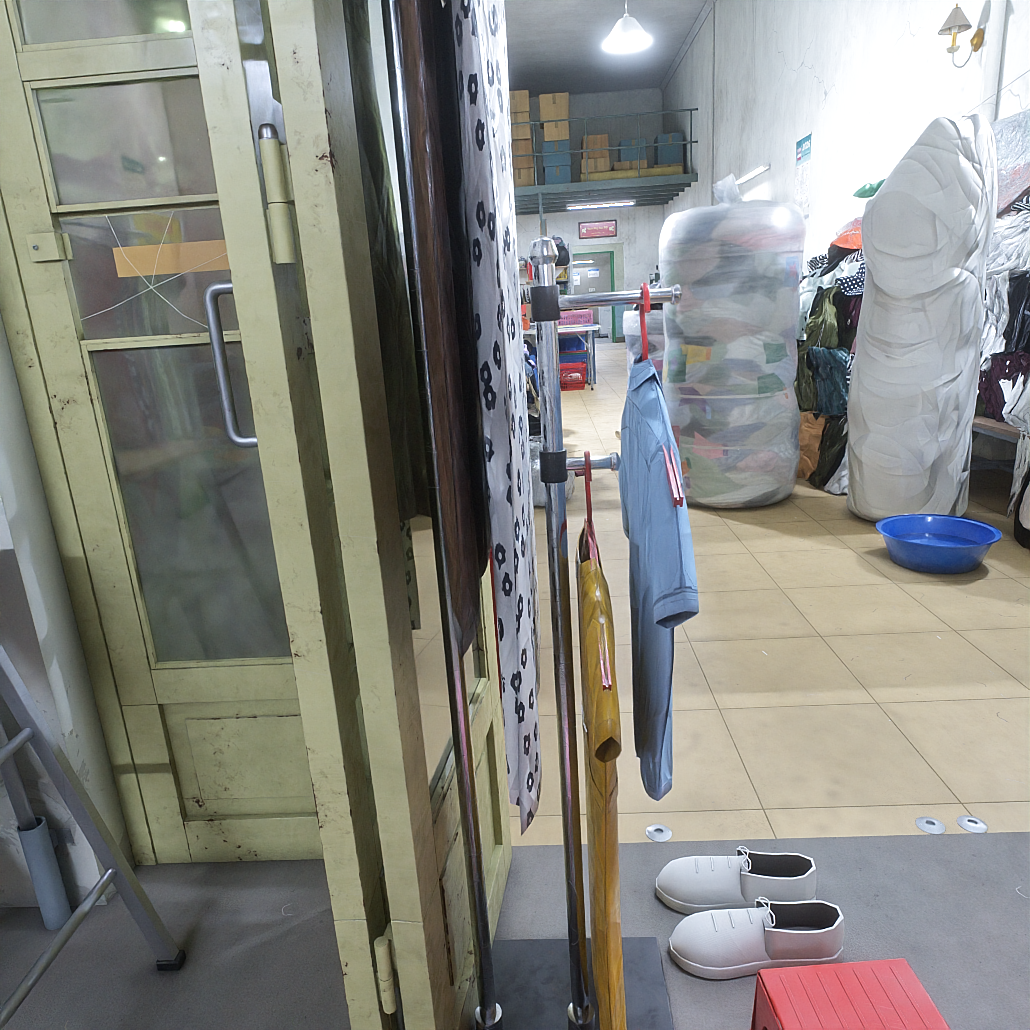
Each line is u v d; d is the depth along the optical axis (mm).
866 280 3188
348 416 708
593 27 10899
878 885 1341
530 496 939
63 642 1332
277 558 756
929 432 3086
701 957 1177
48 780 1345
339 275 672
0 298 1212
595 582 794
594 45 11675
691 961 1186
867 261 3163
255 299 686
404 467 895
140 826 1489
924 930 1242
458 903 1068
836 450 3855
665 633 779
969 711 1855
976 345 3050
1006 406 3279
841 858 1410
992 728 1780
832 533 3243
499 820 1348
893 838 1451
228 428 753
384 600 758
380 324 814
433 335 645
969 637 2233
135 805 1475
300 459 728
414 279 802
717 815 1548
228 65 633
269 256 675
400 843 840
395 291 865
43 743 1151
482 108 572
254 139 651
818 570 2835
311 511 753
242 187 660
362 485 725
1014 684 1962
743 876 1282
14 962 1302
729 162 9739
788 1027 974
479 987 1070
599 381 9843
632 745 1809
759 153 8435
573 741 953
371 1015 918
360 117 766
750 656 2208
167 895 1432
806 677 2068
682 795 1617
